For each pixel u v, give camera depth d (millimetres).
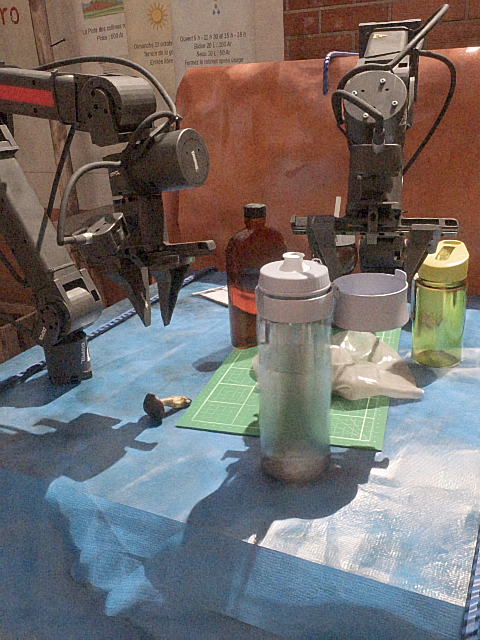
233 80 1286
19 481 648
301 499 586
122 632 613
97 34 2388
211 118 1312
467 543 520
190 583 550
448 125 1118
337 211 954
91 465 658
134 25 2305
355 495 587
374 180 616
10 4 2523
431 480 604
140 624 562
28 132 2712
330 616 495
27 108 713
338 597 492
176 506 586
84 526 599
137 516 583
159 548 566
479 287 1192
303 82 1222
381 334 949
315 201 1272
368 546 522
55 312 796
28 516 637
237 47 2158
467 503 568
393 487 596
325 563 507
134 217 679
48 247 806
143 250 707
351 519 556
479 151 1113
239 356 899
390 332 955
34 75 695
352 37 1981
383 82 596
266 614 515
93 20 2374
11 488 649
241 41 2144
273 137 1249
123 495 606
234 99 1294
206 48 2210
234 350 921
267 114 1267
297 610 504
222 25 2155
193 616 553
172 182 651
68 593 625
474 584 463
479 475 608
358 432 688
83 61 755
